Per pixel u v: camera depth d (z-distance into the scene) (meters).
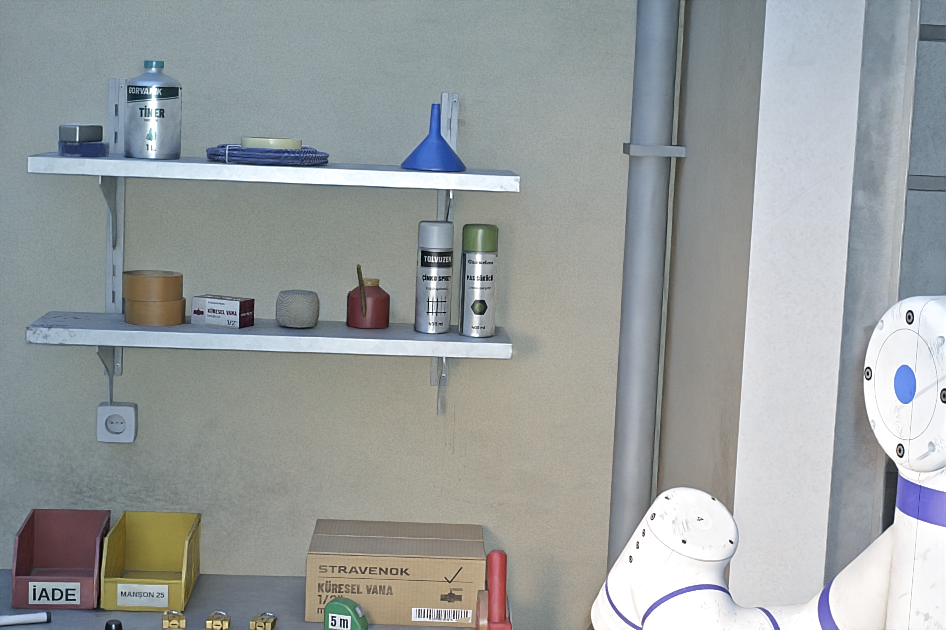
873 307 2.707
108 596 3.105
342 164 3.202
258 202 3.280
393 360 3.337
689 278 3.130
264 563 3.376
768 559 2.707
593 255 3.332
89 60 3.225
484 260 3.130
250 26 3.234
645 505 3.313
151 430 3.327
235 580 3.330
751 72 2.672
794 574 2.713
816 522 2.704
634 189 3.236
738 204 2.733
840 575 1.732
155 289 3.106
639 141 3.220
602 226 3.325
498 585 2.895
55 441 3.319
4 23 3.207
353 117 3.269
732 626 1.758
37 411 3.309
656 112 3.203
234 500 3.355
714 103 2.955
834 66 2.608
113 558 3.197
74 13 3.212
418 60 3.261
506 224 3.314
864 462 2.741
